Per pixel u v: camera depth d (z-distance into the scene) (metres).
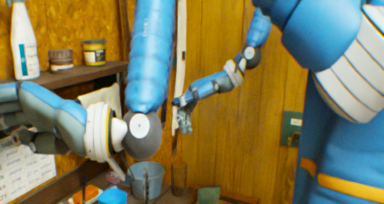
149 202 1.184
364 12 0.479
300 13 0.490
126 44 1.368
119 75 1.240
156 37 0.550
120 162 1.538
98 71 1.059
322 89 0.499
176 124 2.071
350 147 0.594
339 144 0.605
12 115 0.625
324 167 0.624
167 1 0.572
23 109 0.572
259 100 1.877
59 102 0.543
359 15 0.452
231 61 1.144
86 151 0.545
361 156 0.583
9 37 0.964
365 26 0.443
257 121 1.915
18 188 1.056
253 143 1.964
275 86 1.807
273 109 1.846
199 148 2.184
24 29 0.871
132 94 0.542
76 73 1.007
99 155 0.540
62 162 1.232
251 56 1.106
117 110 1.224
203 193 1.858
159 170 1.263
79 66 1.175
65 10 1.147
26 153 1.067
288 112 1.784
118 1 1.316
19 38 0.861
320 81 0.497
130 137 0.528
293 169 1.869
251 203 1.921
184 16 1.867
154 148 0.544
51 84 0.887
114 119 0.533
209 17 1.915
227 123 2.024
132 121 0.528
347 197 0.600
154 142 0.537
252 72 1.858
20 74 0.885
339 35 0.461
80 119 0.523
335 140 0.609
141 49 0.548
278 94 1.809
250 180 2.037
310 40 0.490
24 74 0.888
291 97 1.775
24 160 1.064
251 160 1.999
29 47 0.890
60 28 1.137
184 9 1.859
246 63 1.125
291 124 1.791
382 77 0.443
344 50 0.464
